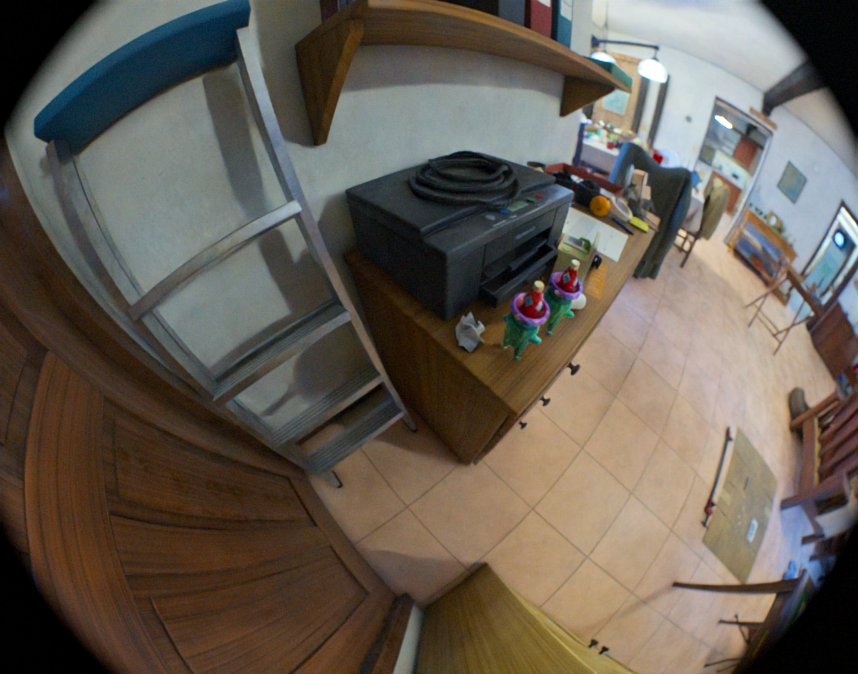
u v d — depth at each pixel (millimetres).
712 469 739
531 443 1013
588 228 684
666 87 1563
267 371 442
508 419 459
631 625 384
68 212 92
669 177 980
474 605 448
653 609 398
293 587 328
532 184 475
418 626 479
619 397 1096
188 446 385
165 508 210
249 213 414
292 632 206
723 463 733
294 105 328
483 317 480
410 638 387
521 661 159
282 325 641
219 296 466
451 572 709
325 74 243
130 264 273
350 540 791
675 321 1368
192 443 397
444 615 477
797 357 939
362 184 492
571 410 1086
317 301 679
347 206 561
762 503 446
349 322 586
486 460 985
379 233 473
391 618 451
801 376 801
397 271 507
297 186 335
